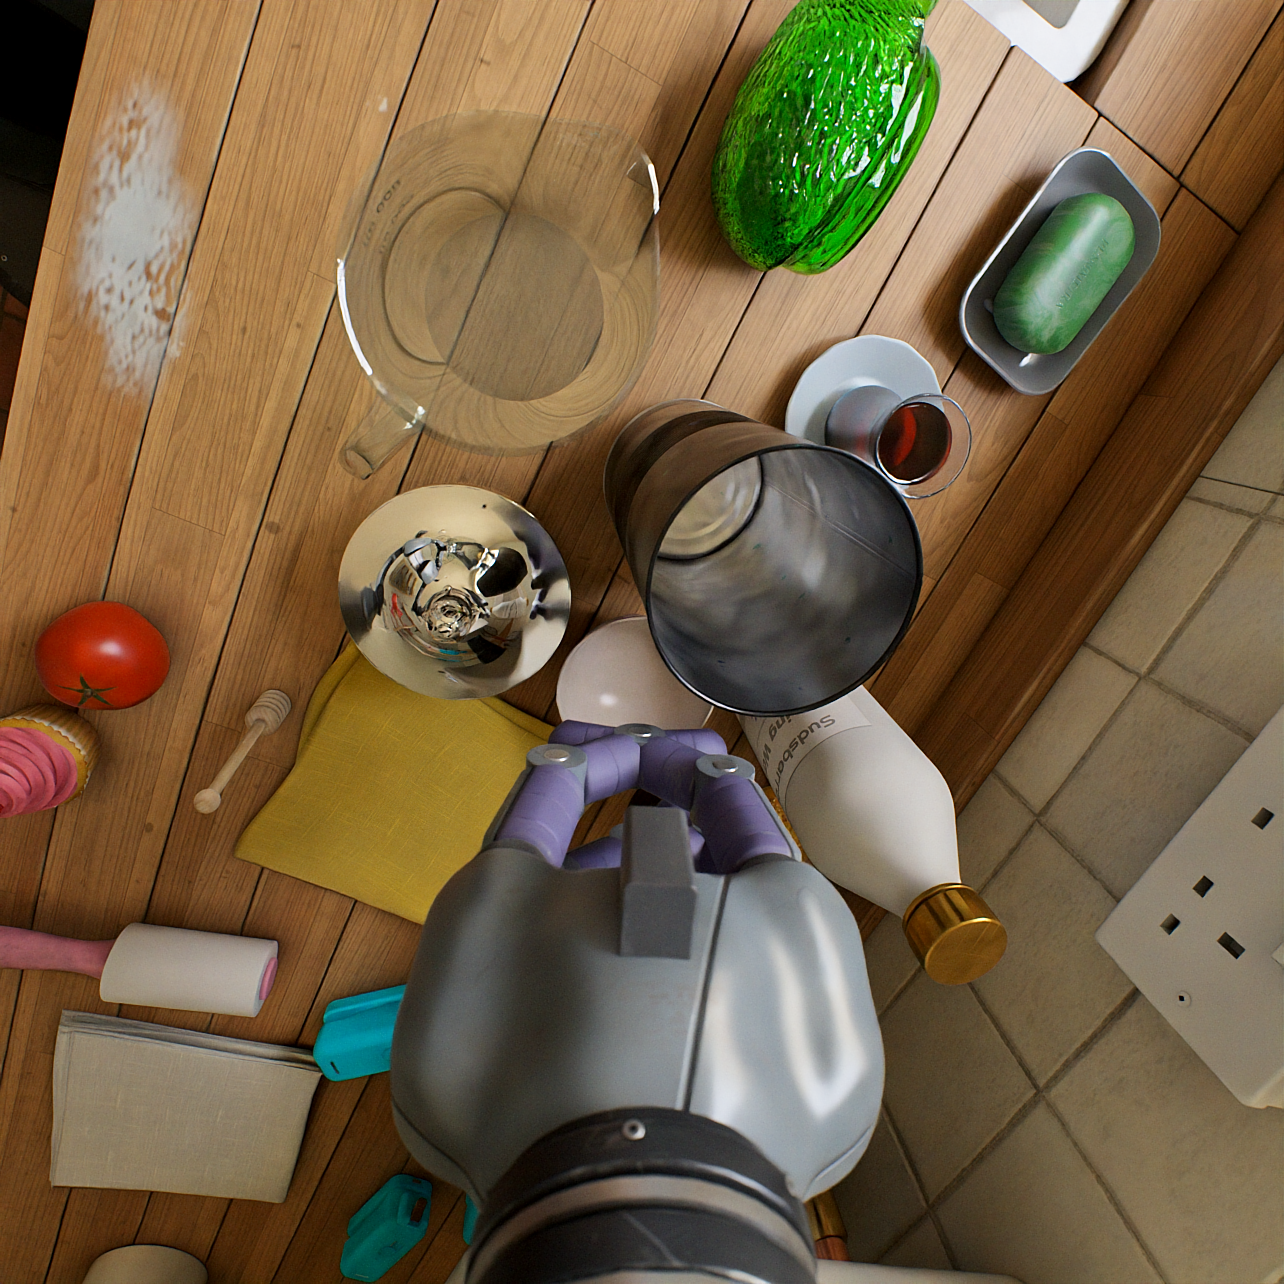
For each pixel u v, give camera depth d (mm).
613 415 406
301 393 379
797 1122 129
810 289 394
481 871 161
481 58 331
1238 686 334
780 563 372
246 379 371
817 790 338
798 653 300
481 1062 133
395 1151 625
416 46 326
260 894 497
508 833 188
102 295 345
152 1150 564
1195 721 347
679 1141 108
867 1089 140
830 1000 148
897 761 330
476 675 382
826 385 410
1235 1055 254
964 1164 367
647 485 283
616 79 343
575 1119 117
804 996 147
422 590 343
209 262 347
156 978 455
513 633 372
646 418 383
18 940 449
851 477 272
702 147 359
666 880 132
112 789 450
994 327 411
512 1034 135
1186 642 367
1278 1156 255
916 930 276
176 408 371
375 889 499
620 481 345
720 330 396
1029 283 373
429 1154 134
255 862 482
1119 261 375
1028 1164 337
